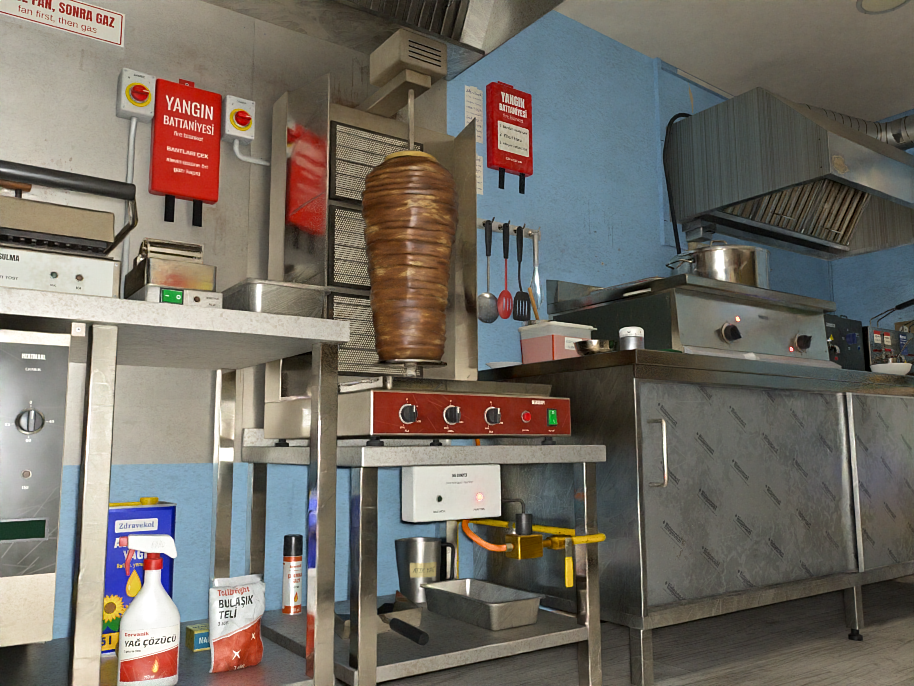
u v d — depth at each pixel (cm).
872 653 227.9
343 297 206.1
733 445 214.7
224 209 206.1
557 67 286.5
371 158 216.0
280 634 173.2
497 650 163.1
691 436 204.7
